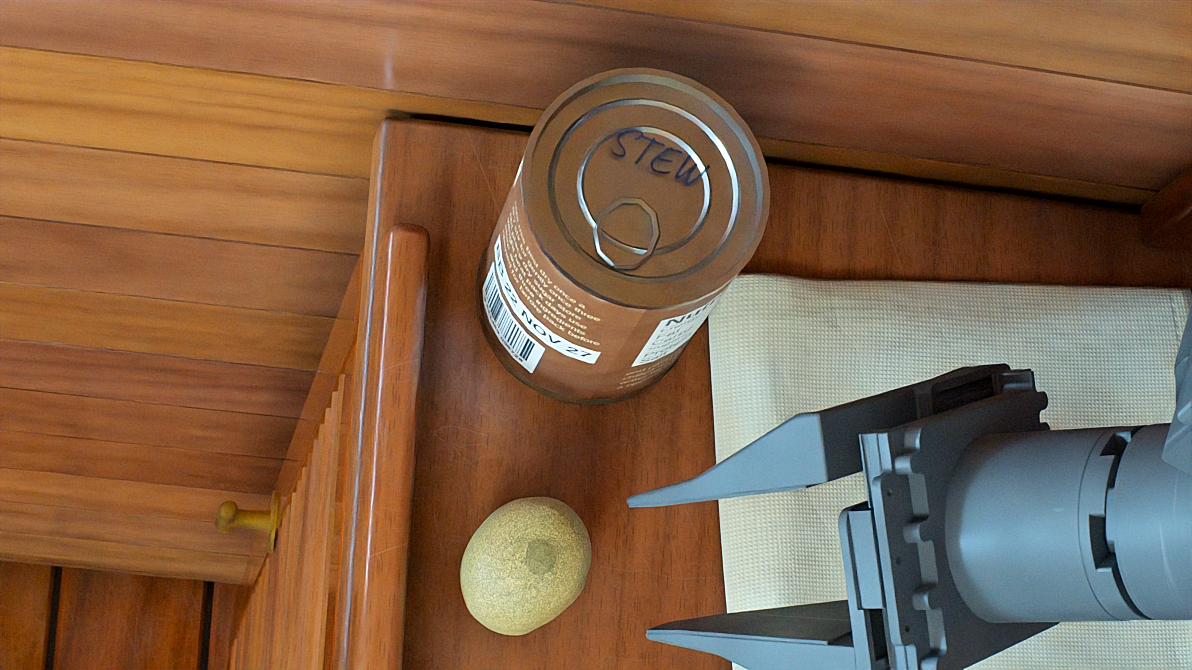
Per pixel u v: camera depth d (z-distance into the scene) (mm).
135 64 838
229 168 929
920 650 703
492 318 828
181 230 999
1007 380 757
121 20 803
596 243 744
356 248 1010
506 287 796
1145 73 805
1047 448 698
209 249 1019
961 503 705
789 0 767
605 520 836
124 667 1657
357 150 906
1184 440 623
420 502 824
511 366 840
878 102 841
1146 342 894
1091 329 892
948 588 706
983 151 878
